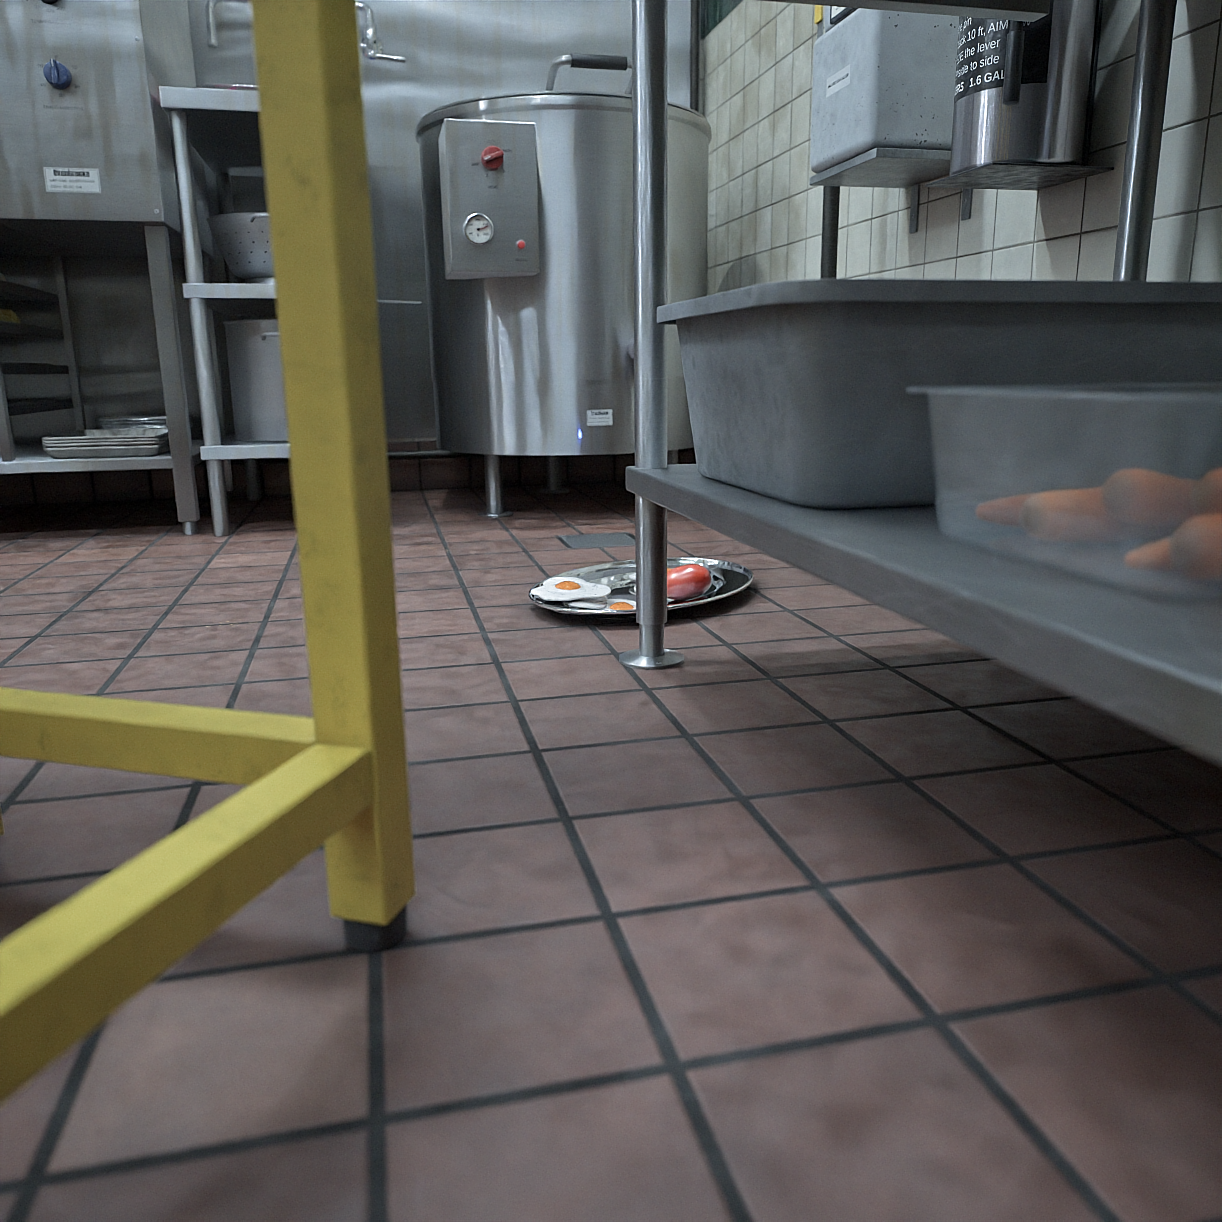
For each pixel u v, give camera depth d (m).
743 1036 0.541
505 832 0.782
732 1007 0.565
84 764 0.653
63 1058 0.530
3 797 0.858
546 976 0.596
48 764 0.930
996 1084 0.502
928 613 0.554
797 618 1.436
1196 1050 0.526
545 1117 0.484
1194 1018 0.551
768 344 0.822
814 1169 0.451
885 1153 0.459
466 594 1.614
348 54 0.519
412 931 0.646
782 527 0.748
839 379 0.772
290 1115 0.487
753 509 0.825
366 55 2.710
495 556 1.940
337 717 0.586
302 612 1.506
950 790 0.850
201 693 1.131
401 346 2.910
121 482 2.819
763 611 1.480
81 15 1.928
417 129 2.354
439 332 2.407
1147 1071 0.510
